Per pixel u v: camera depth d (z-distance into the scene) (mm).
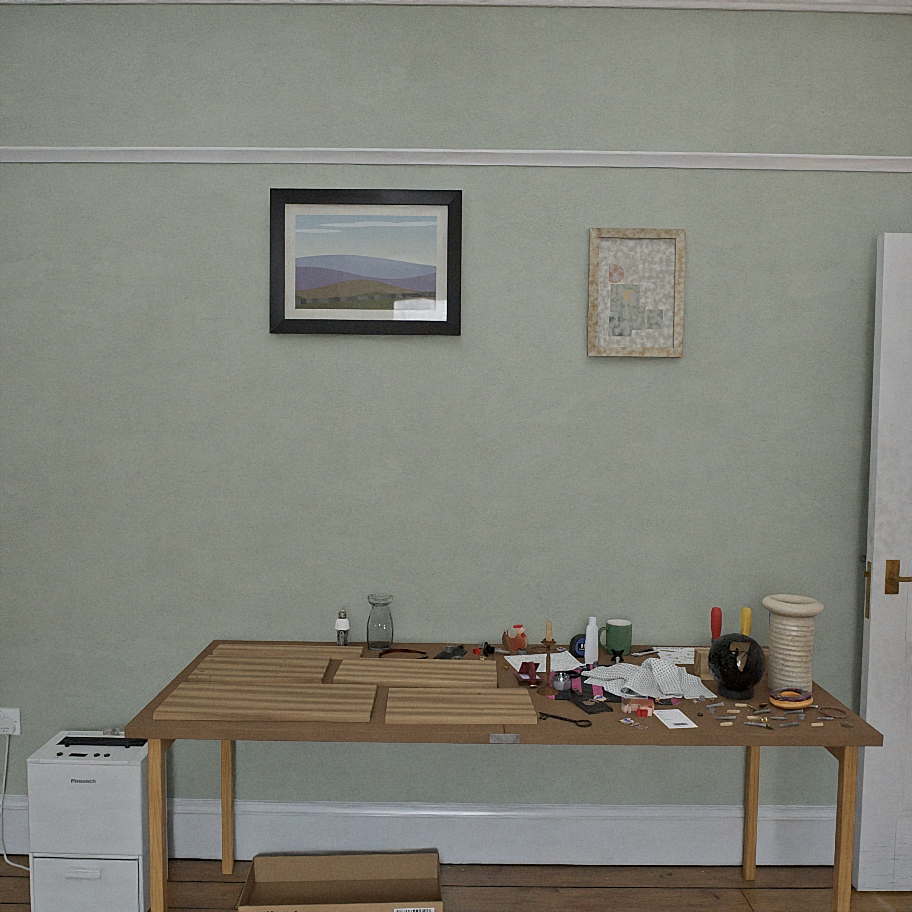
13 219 2705
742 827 2778
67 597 2767
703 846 2782
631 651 2668
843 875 2049
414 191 2664
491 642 2771
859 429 2732
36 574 2763
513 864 2787
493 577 2760
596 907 2553
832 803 2796
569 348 2721
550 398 2730
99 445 2741
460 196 2664
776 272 2707
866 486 2741
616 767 2791
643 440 2736
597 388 2728
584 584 2760
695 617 2765
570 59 2675
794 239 2702
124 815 2425
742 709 2158
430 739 1993
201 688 2218
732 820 2777
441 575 2760
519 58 2675
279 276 2679
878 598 2577
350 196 2665
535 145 2689
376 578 2761
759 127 2684
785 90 2678
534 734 1992
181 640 2773
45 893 2436
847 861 2047
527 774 2793
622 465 2740
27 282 2715
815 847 2781
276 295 2682
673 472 2741
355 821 2780
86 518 2754
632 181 2694
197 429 2738
